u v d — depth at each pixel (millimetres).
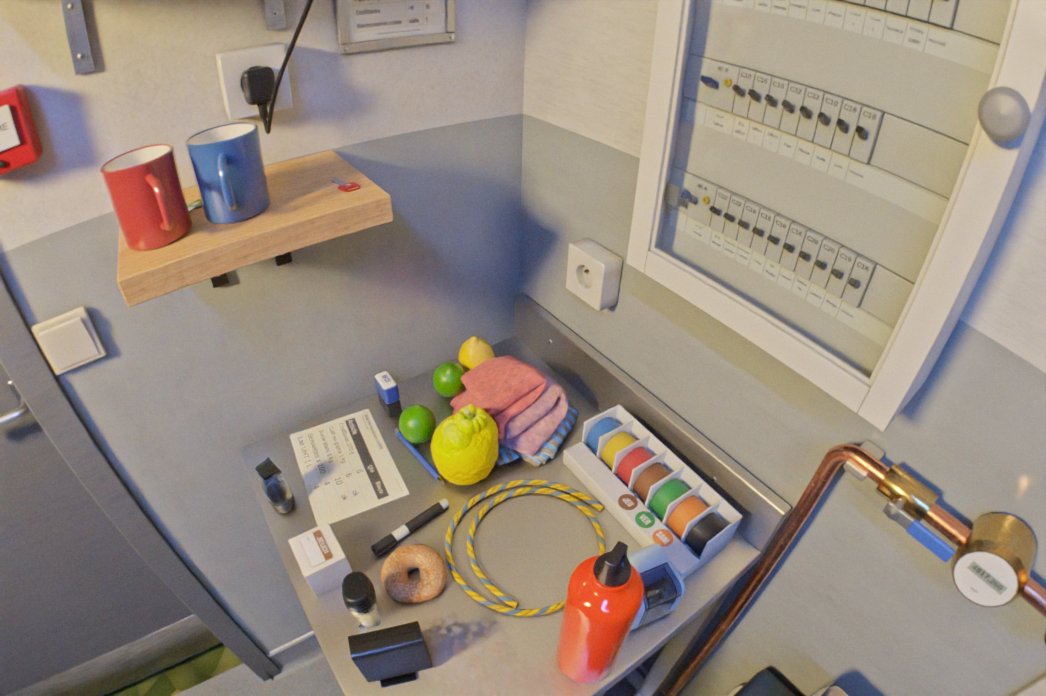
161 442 761
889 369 401
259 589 1076
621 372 893
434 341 1028
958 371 445
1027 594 380
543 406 855
